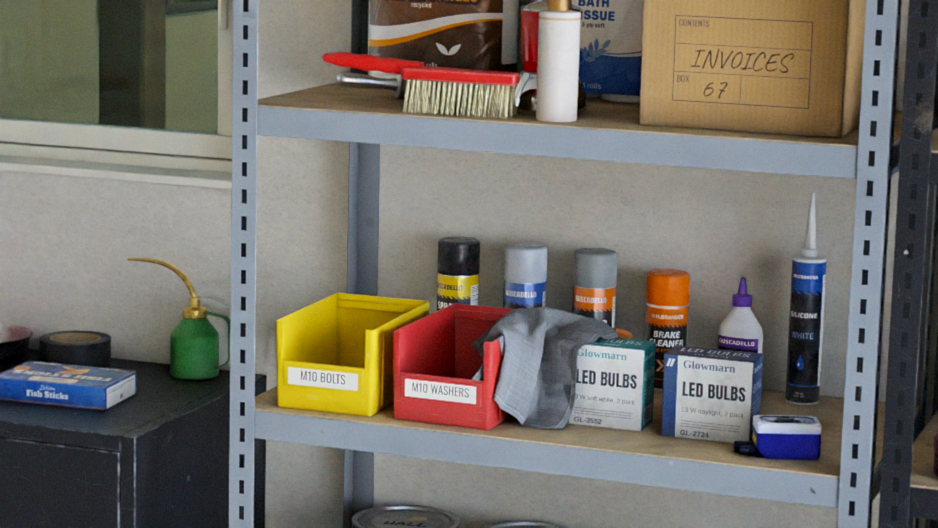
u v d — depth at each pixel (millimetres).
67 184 3853
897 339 2951
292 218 3723
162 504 3462
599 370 3221
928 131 2896
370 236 3674
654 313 3443
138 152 3888
